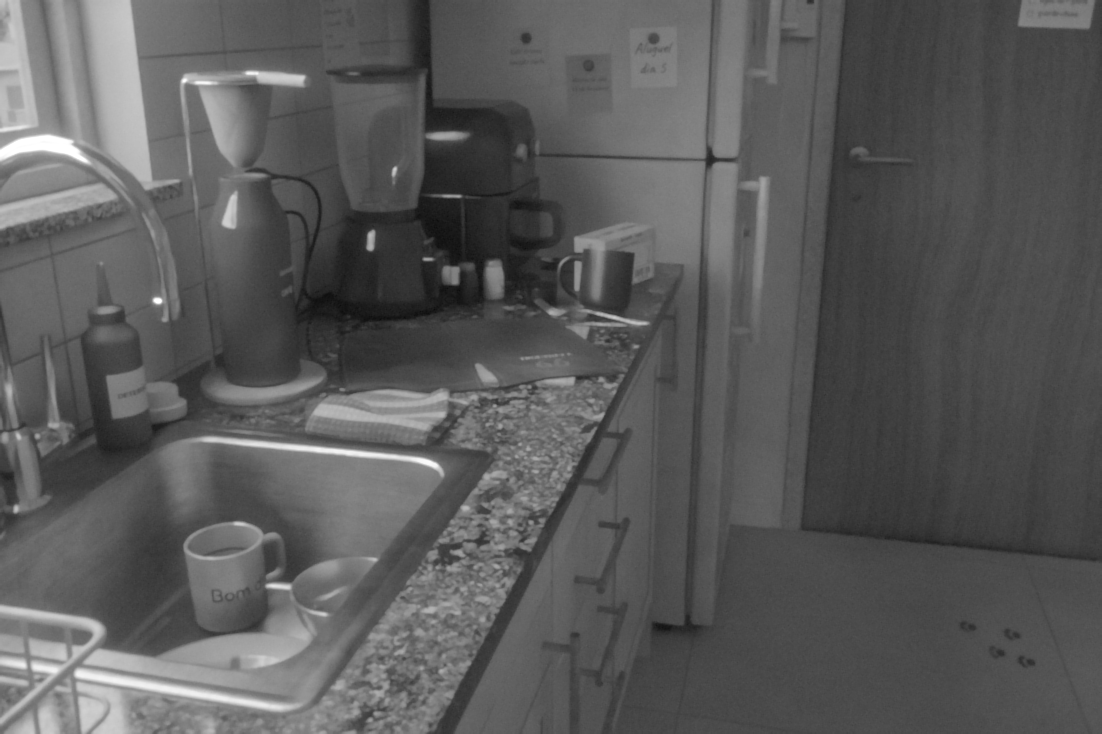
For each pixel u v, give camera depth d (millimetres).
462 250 1787
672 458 2226
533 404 1288
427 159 1748
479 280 1809
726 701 2149
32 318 1113
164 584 1164
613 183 2070
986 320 2567
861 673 2238
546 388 1343
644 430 1927
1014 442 2644
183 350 1395
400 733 699
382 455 1137
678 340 1988
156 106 1297
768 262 2650
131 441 1153
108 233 1226
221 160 1451
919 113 2455
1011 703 2139
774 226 2618
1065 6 2313
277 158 1605
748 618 2444
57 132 1268
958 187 2486
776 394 2754
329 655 779
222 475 1190
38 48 1226
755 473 2838
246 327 1283
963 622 2424
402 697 736
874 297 2614
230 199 1249
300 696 730
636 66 1988
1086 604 2497
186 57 1352
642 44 1972
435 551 936
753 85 2316
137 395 1147
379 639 804
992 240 2505
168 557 1171
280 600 1176
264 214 1255
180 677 754
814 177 2547
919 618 2442
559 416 1249
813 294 2637
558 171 2089
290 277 1305
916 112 2456
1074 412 2585
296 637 1106
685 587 2320
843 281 2620
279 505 1182
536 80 2042
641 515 1976
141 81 1266
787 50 2439
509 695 1063
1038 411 2606
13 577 943
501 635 854
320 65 1722
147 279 1306
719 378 2145
